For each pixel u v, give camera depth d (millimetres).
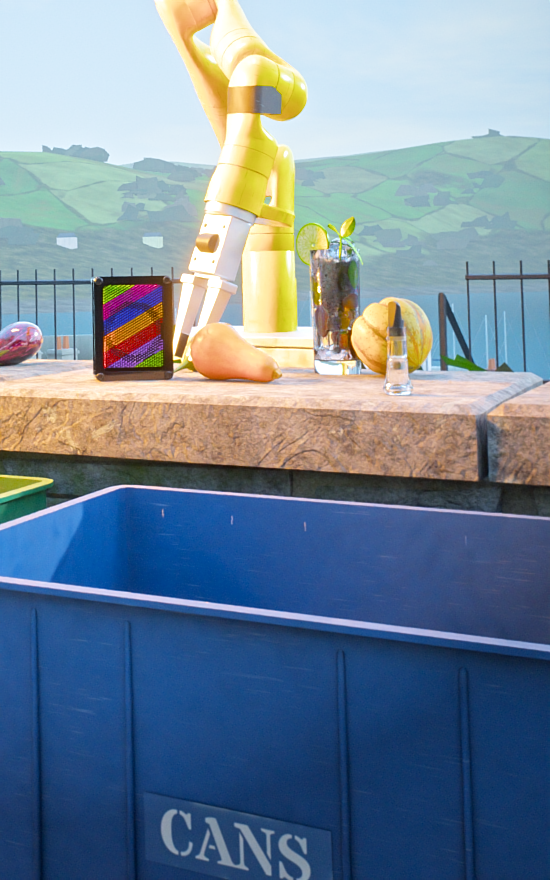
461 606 1094
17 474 1412
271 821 783
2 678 885
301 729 776
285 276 2133
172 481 1318
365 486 1221
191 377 1496
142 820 828
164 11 1859
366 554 1138
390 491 1208
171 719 819
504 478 1138
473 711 725
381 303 1481
